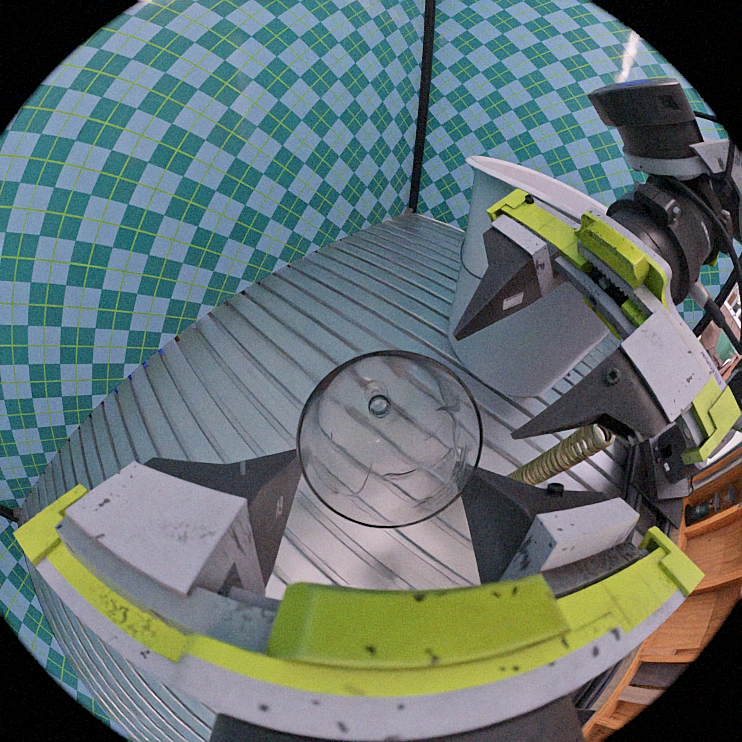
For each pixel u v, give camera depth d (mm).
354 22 167
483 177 196
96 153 116
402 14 170
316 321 429
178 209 276
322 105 309
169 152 203
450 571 226
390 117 423
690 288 52
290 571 216
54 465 225
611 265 74
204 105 184
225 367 378
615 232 66
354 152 442
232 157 283
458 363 378
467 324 135
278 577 211
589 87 150
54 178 83
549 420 91
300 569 218
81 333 237
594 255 83
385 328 413
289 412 325
